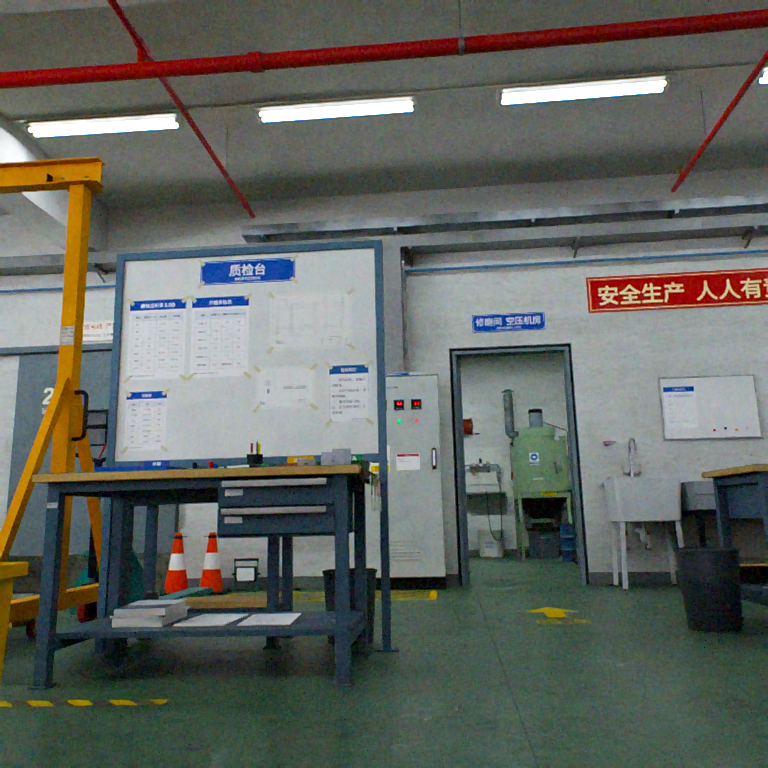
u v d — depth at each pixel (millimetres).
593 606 4473
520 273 6377
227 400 3435
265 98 5124
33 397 6512
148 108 5223
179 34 4443
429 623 3905
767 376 6003
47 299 6764
